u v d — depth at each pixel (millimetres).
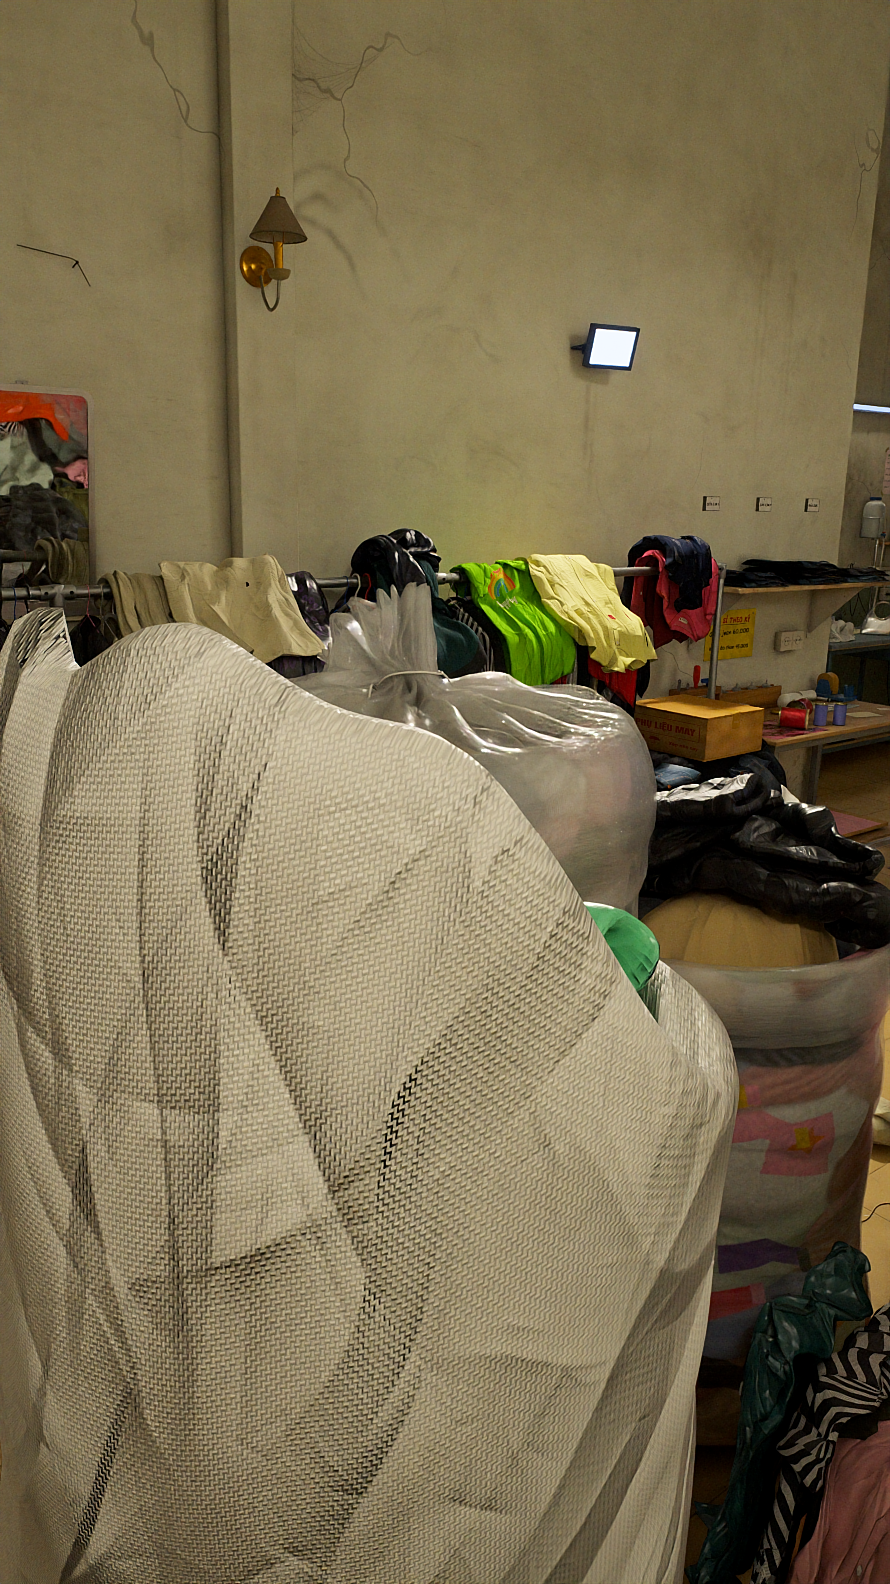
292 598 3244
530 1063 495
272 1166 480
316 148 3408
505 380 4021
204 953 472
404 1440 506
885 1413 1309
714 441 4749
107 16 2979
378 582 3442
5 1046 543
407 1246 487
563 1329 531
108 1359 518
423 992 474
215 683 474
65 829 497
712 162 4402
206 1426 505
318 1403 501
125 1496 532
